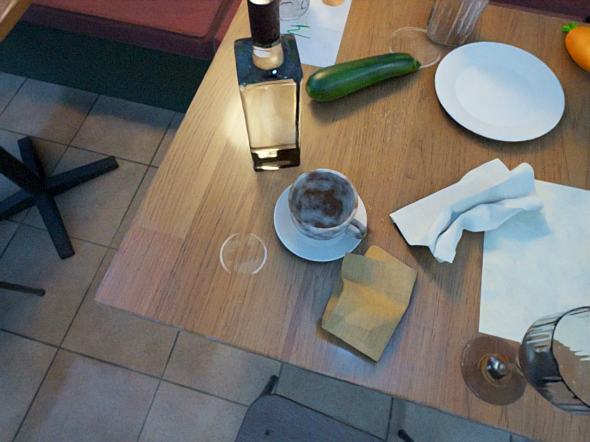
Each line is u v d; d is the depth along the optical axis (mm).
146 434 1085
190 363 1161
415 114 612
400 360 462
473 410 440
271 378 1062
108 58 1359
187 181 563
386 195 553
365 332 445
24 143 1448
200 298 493
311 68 651
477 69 642
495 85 628
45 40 1364
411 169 571
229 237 527
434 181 562
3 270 1280
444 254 474
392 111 614
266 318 482
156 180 563
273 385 955
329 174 492
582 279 502
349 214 501
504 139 572
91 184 1412
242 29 689
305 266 510
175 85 1394
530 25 693
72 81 1551
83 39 1304
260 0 346
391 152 583
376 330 448
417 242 498
